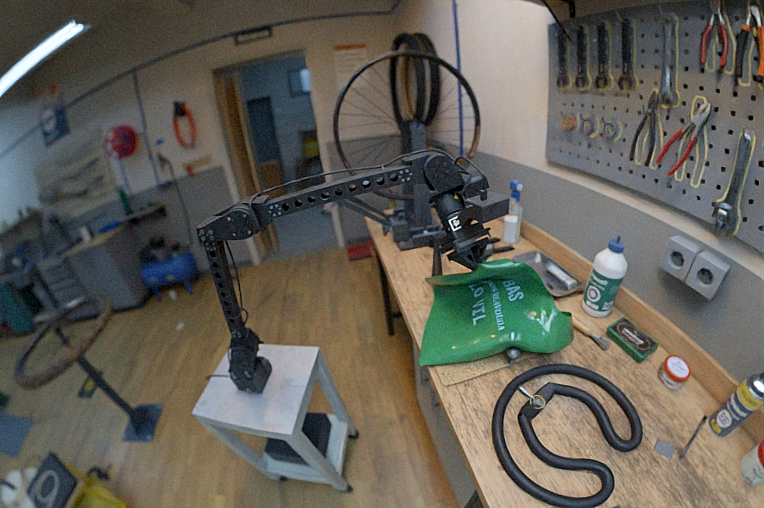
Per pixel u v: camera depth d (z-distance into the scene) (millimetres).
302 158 5173
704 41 220
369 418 1291
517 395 487
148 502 725
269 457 908
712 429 279
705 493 192
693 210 385
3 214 1317
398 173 502
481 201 443
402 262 974
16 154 1180
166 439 1074
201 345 1774
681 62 300
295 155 5397
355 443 1168
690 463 253
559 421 419
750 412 208
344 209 2815
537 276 563
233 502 850
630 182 538
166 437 1085
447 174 503
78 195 1778
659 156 417
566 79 631
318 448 879
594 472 312
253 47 1822
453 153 1576
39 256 1608
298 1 1712
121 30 1251
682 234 432
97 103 1489
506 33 809
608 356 520
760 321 251
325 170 2558
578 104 625
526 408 448
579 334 596
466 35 1059
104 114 1575
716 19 181
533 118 849
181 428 1157
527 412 438
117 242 1928
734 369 301
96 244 1695
